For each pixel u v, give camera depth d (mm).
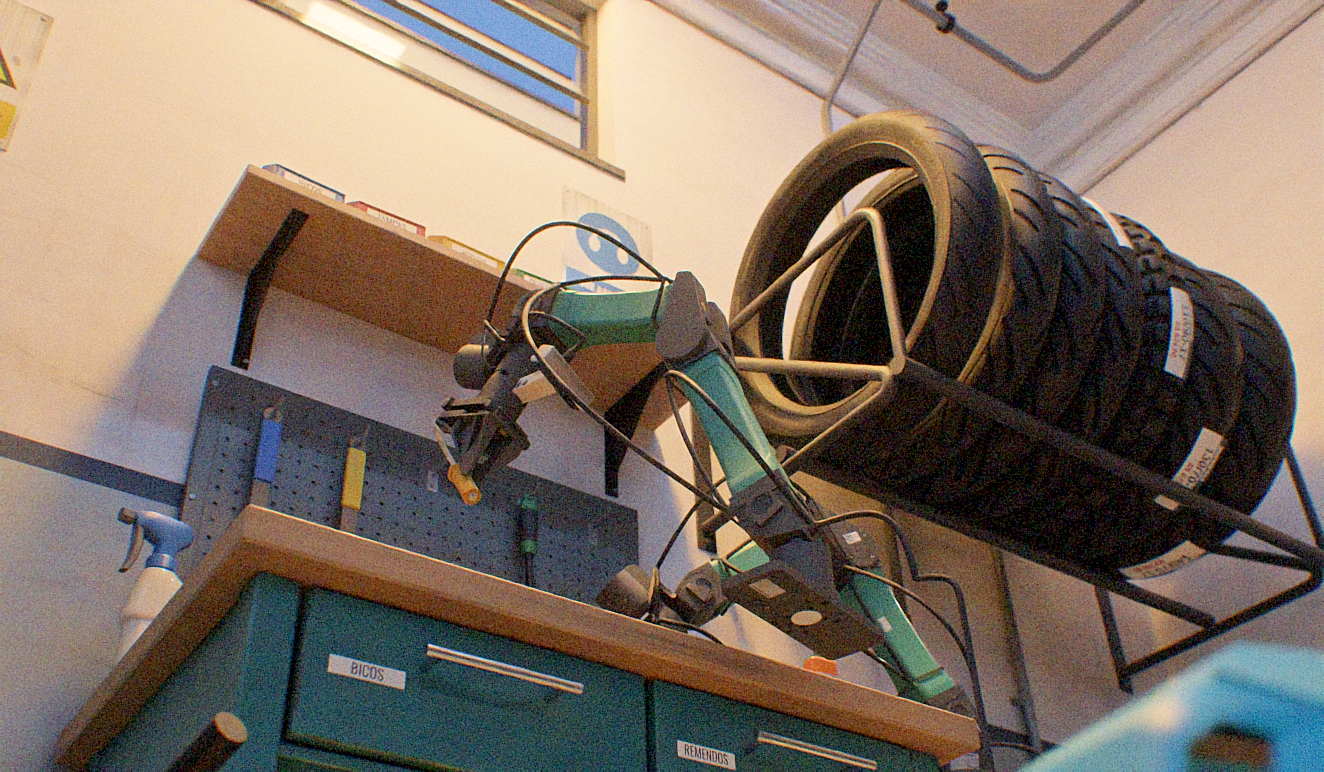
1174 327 2215
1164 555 2420
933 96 3495
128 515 1566
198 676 1211
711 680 1349
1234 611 2791
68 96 1939
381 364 2032
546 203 2452
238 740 945
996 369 2053
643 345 2120
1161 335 2211
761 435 1453
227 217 1864
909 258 2611
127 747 1349
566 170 2535
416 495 1924
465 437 1624
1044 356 2106
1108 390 2147
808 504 1920
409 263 1951
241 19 2227
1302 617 2661
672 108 2856
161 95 2043
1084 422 2158
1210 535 2381
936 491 2243
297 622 1222
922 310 2010
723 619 2185
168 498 1713
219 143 2063
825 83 3299
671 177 2726
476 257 2003
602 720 1268
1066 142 3613
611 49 2845
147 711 1328
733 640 2174
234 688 1089
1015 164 2180
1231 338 2306
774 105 3115
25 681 1499
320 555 1136
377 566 1164
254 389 1852
